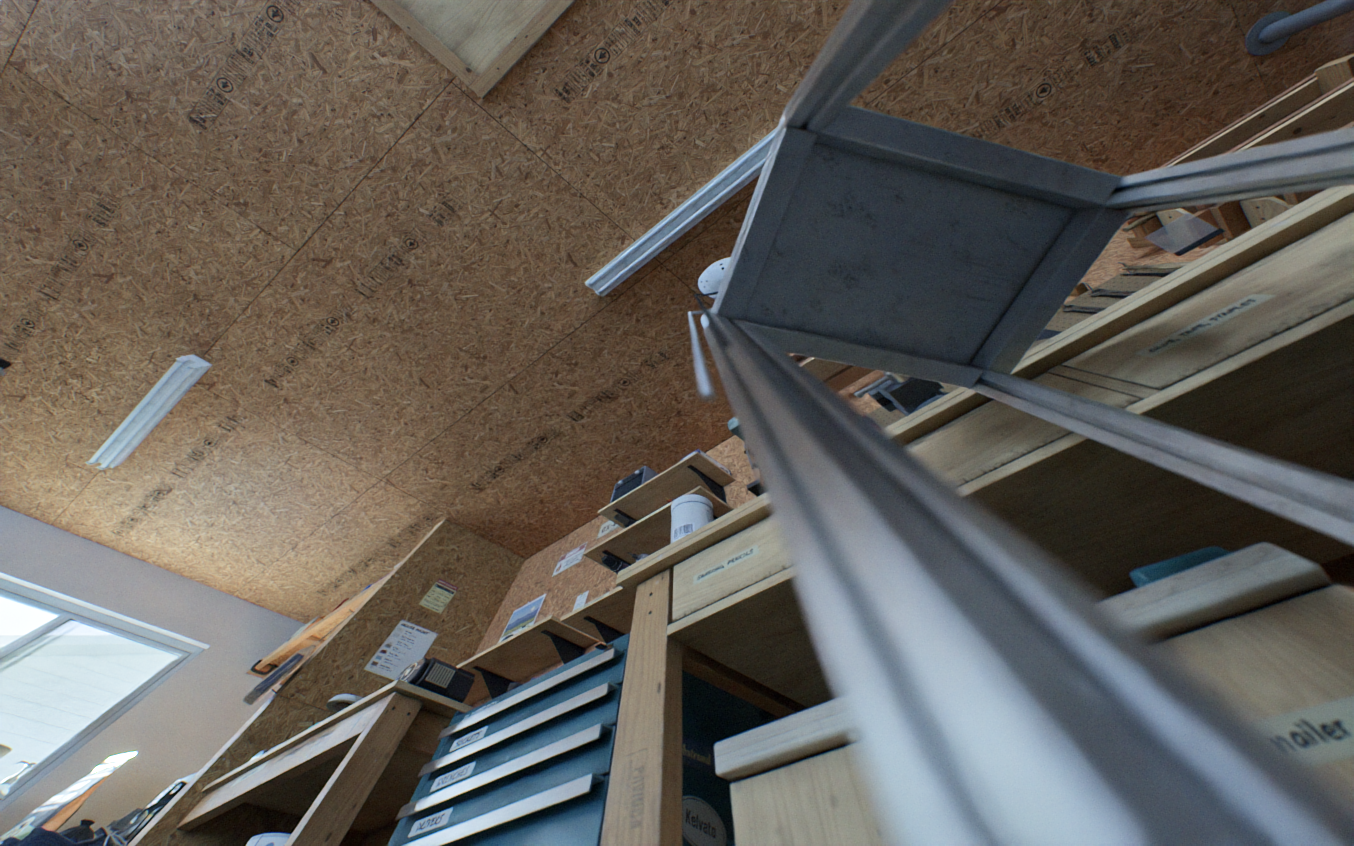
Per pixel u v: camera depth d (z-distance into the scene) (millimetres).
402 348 2175
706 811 653
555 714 769
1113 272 1522
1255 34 1608
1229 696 324
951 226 508
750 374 237
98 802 2105
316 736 1137
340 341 2154
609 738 677
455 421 2383
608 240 1938
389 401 2319
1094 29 1601
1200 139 1773
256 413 2346
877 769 68
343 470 2537
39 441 2419
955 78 1667
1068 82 1677
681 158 1787
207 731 2505
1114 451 492
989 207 498
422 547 2456
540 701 863
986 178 461
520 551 2872
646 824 433
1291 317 450
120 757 2132
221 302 2055
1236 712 58
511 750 797
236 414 2348
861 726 75
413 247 1944
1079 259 492
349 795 870
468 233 1918
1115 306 593
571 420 2389
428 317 2099
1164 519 543
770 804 452
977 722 55
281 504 2656
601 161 1789
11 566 2487
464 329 2130
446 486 2602
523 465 2533
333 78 1647
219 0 1537
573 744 684
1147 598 383
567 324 2123
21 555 2544
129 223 1885
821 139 449
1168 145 1783
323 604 3109
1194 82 1681
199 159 1771
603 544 1737
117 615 2632
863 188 487
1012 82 1675
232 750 1415
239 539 2794
